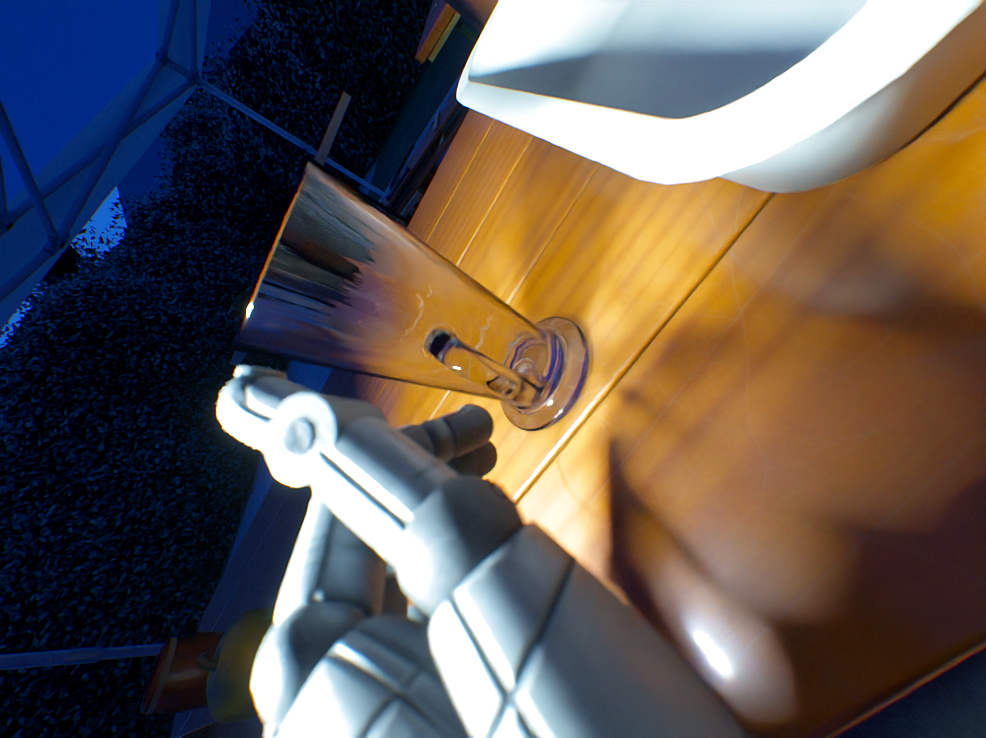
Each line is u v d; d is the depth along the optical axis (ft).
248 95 19.738
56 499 15.024
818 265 0.419
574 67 0.951
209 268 21.246
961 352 0.316
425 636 0.179
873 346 0.361
